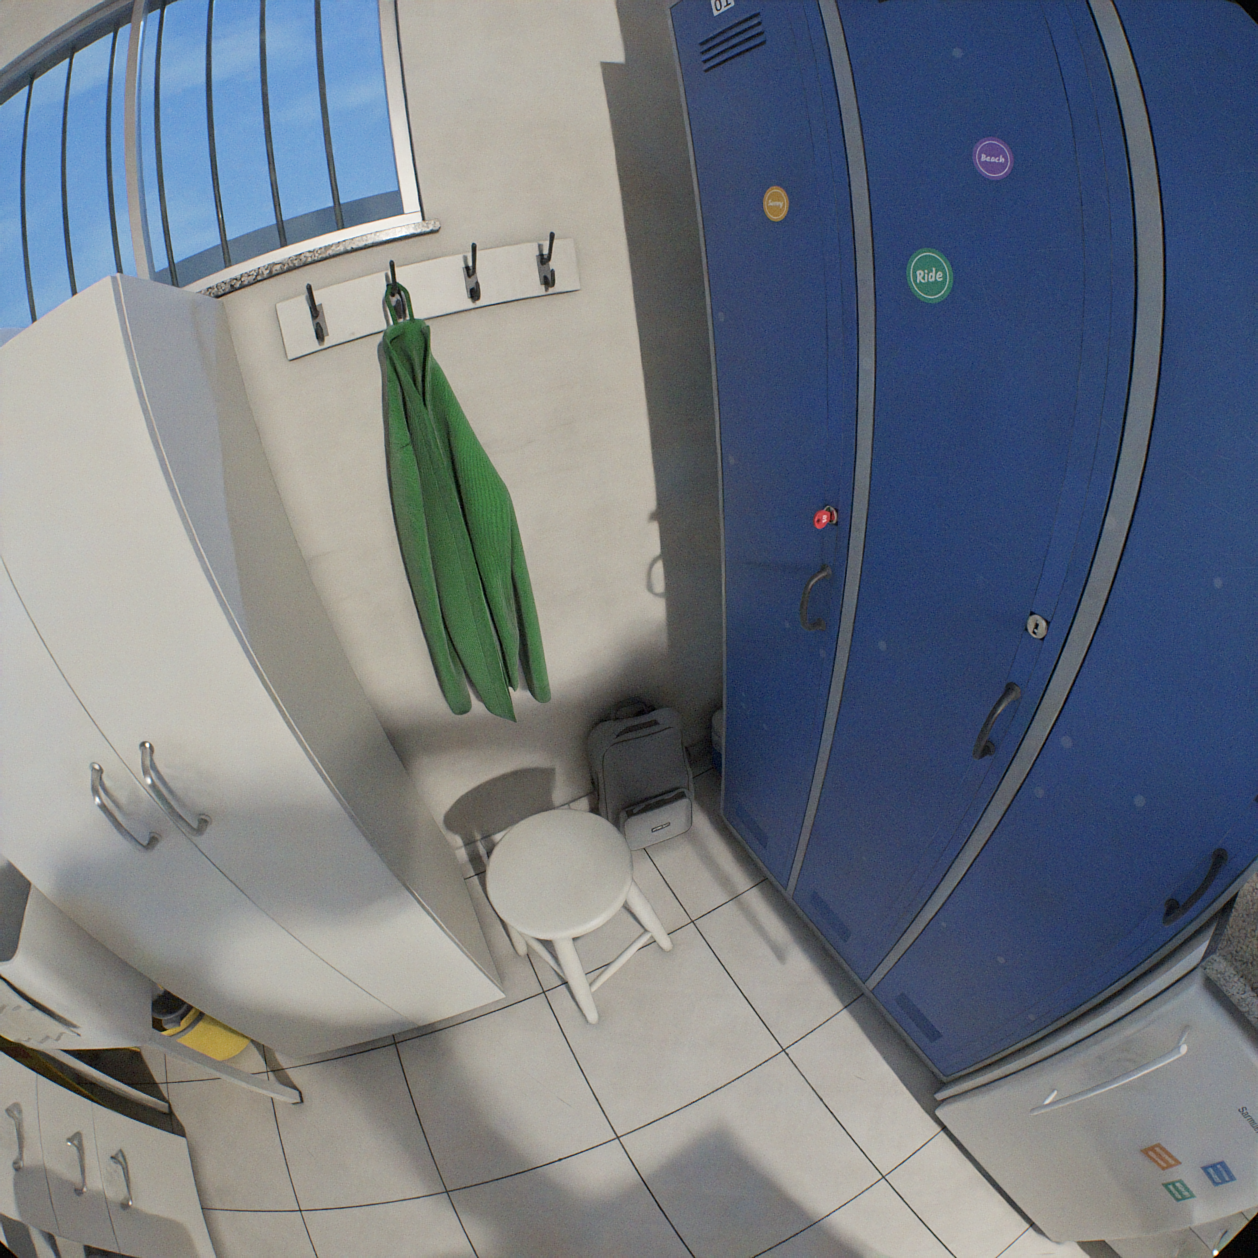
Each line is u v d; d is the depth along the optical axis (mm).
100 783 421
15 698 328
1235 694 224
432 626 924
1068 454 338
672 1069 893
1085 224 224
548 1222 594
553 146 702
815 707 842
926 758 628
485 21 510
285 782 545
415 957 811
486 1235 558
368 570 944
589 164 744
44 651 338
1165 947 280
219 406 542
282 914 633
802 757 926
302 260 620
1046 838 453
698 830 1433
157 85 351
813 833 967
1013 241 293
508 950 1183
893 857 745
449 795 1286
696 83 490
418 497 787
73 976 395
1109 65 105
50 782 381
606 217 811
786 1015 957
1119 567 322
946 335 406
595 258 845
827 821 907
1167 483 255
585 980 923
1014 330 337
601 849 946
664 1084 864
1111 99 127
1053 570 390
